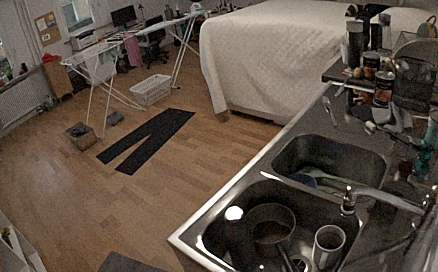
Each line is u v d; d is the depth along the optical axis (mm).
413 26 1250
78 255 1682
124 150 2702
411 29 1259
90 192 2250
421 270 423
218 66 2575
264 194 802
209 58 2486
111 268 1410
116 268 1407
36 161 2883
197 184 2121
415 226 511
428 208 461
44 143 3231
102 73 4600
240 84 2502
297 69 2002
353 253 517
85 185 2344
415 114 869
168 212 1927
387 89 910
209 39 2435
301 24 1794
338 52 1695
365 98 1025
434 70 483
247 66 2312
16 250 1263
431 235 480
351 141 828
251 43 2159
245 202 776
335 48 1683
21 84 3858
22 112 3998
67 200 2204
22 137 3583
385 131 830
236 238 595
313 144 923
